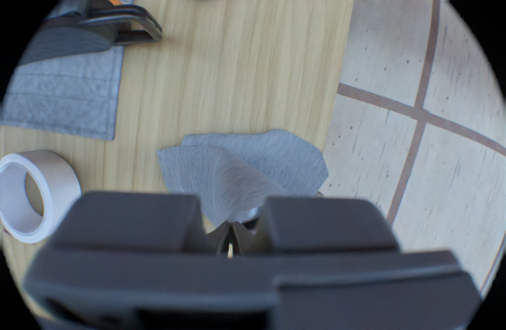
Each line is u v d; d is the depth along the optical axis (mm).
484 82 923
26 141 238
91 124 234
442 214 1040
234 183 169
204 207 237
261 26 224
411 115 949
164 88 233
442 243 1069
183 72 231
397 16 871
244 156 241
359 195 1010
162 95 235
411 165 990
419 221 1042
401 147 975
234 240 112
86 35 171
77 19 148
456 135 970
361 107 941
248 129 243
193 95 235
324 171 243
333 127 954
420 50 898
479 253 1093
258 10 221
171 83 233
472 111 950
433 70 915
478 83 925
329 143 966
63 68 222
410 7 863
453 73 917
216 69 231
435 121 956
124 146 243
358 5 863
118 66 224
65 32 158
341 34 227
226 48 228
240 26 224
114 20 155
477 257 1098
